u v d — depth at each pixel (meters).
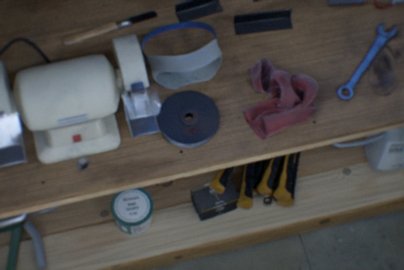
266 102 1.978
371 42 2.095
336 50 2.084
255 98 2.024
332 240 2.814
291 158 2.586
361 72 2.049
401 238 2.820
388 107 2.018
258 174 2.582
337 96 2.029
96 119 1.898
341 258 2.787
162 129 1.964
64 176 1.931
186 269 2.765
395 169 2.640
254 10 2.131
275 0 2.145
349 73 2.056
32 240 2.539
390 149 2.518
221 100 2.020
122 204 2.493
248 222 2.572
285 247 2.801
